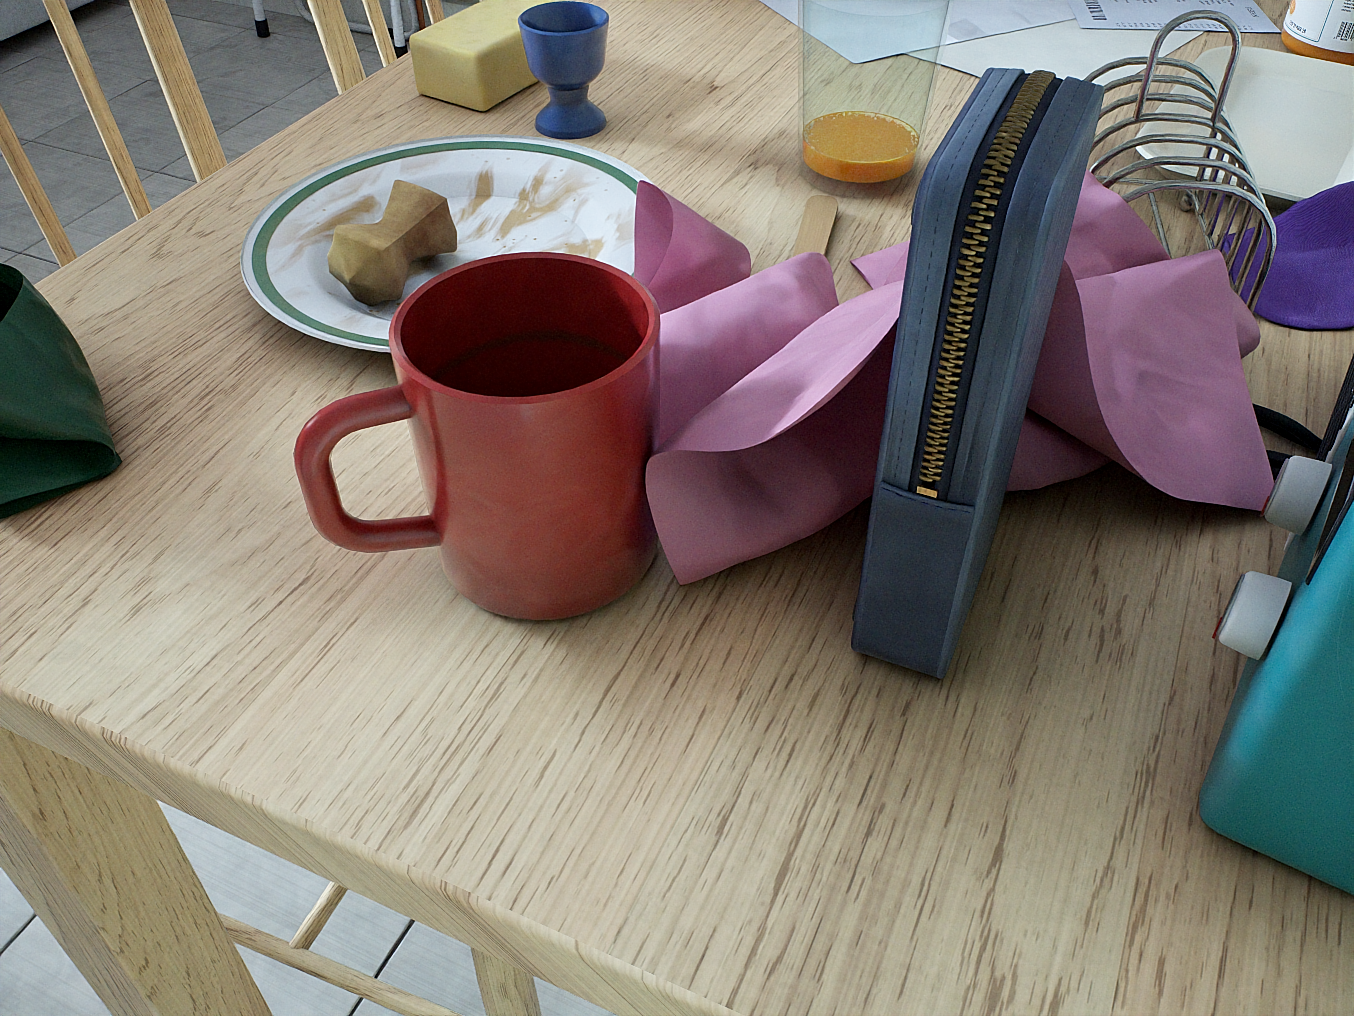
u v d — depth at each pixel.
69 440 0.450
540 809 0.336
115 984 0.662
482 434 0.331
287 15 2.871
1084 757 0.348
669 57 0.746
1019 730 0.356
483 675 0.373
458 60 0.669
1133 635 0.384
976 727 0.357
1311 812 0.296
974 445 0.300
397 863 0.324
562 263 0.380
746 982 0.298
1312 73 0.696
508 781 0.343
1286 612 0.295
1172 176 0.608
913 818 0.333
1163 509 0.429
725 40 0.766
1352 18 0.705
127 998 0.671
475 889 0.318
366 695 0.367
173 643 0.383
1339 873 0.303
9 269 0.446
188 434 0.464
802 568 0.407
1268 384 0.485
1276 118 0.660
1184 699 0.364
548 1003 1.050
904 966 0.301
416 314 0.364
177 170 2.260
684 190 0.613
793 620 0.389
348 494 0.437
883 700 0.365
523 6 0.714
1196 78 0.685
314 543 0.418
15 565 0.410
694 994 0.296
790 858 0.324
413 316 0.362
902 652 0.361
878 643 0.363
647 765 0.347
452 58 0.671
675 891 0.317
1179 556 0.411
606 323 0.388
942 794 0.339
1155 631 0.385
